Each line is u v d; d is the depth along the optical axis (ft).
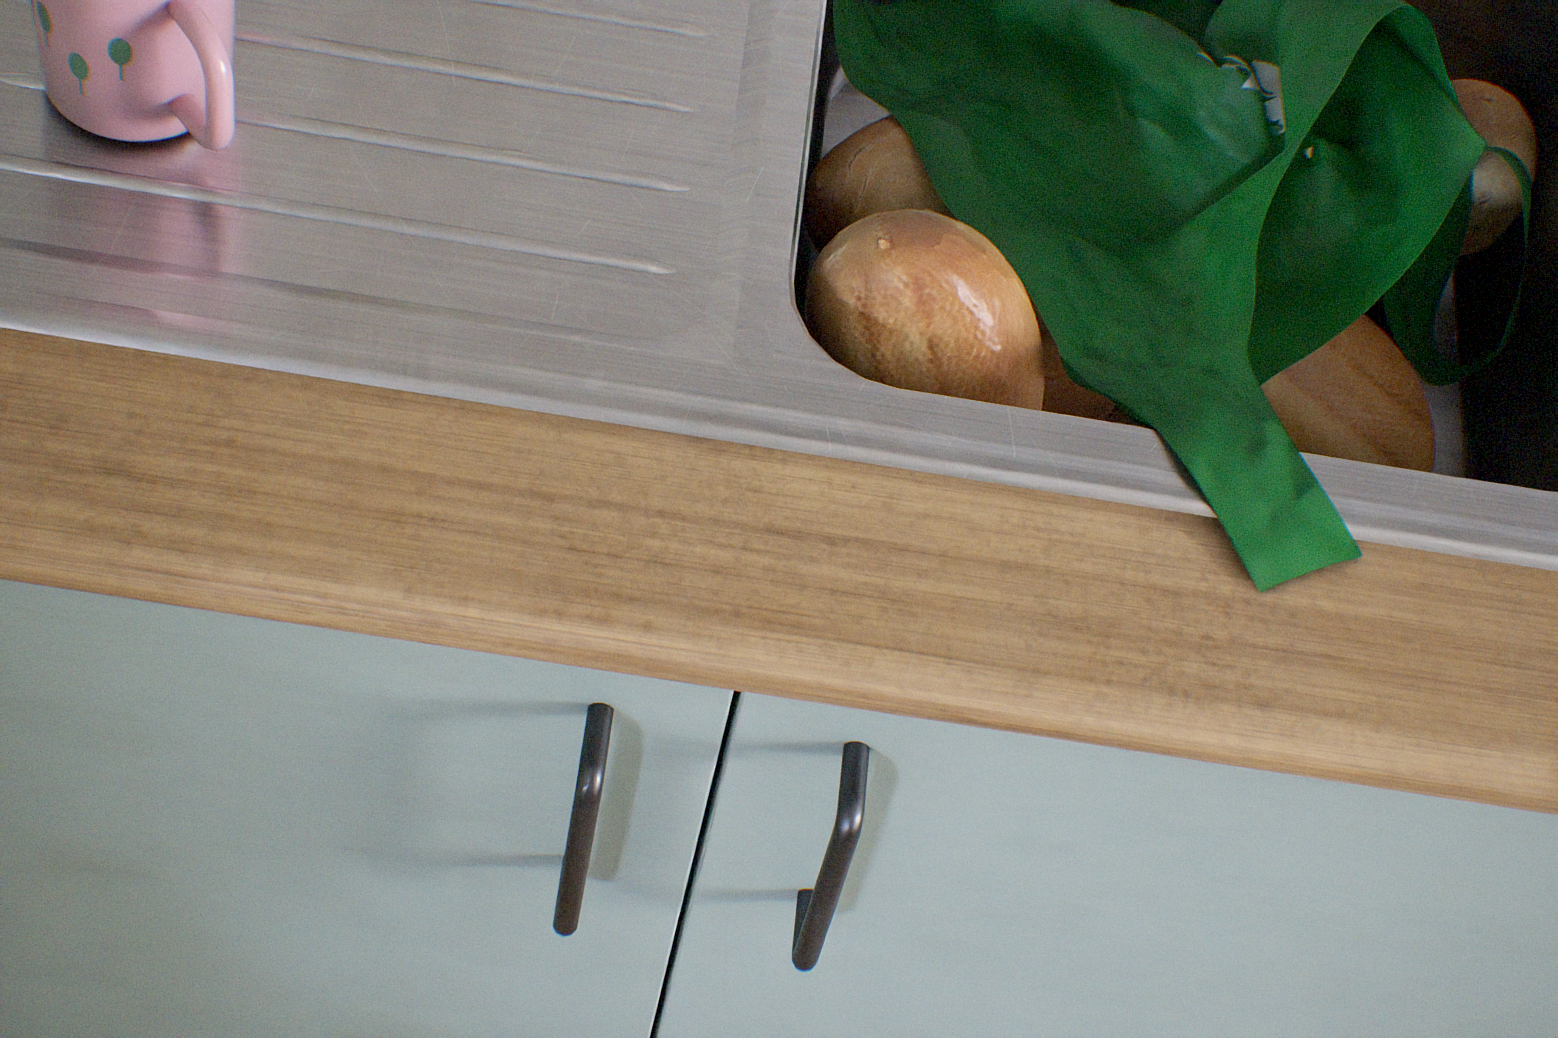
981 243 3.996
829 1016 4.496
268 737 3.958
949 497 3.759
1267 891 4.054
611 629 3.583
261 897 4.344
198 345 3.717
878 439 3.780
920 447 3.782
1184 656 3.668
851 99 4.897
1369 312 4.786
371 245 3.880
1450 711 3.677
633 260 3.916
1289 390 4.333
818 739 3.833
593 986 4.485
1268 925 4.133
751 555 3.664
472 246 3.903
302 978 4.554
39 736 4.013
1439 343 4.769
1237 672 3.666
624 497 3.688
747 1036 4.579
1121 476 3.801
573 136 4.039
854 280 3.931
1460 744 3.652
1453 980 4.217
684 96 4.111
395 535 3.607
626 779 3.963
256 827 4.168
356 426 3.693
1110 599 3.702
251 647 3.775
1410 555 3.809
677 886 4.198
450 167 3.976
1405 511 3.837
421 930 4.384
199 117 3.831
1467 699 3.691
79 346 3.704
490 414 3.733
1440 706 3.679
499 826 4.102
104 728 3.979
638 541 3.653
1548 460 4.334
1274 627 3.713
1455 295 4.833
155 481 3.604
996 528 3.741
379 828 4.138
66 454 3.608
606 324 3.859
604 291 3.890
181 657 3.811
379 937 4.415
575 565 3.619
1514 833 3.868
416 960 4.467
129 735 3.988
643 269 3.917
